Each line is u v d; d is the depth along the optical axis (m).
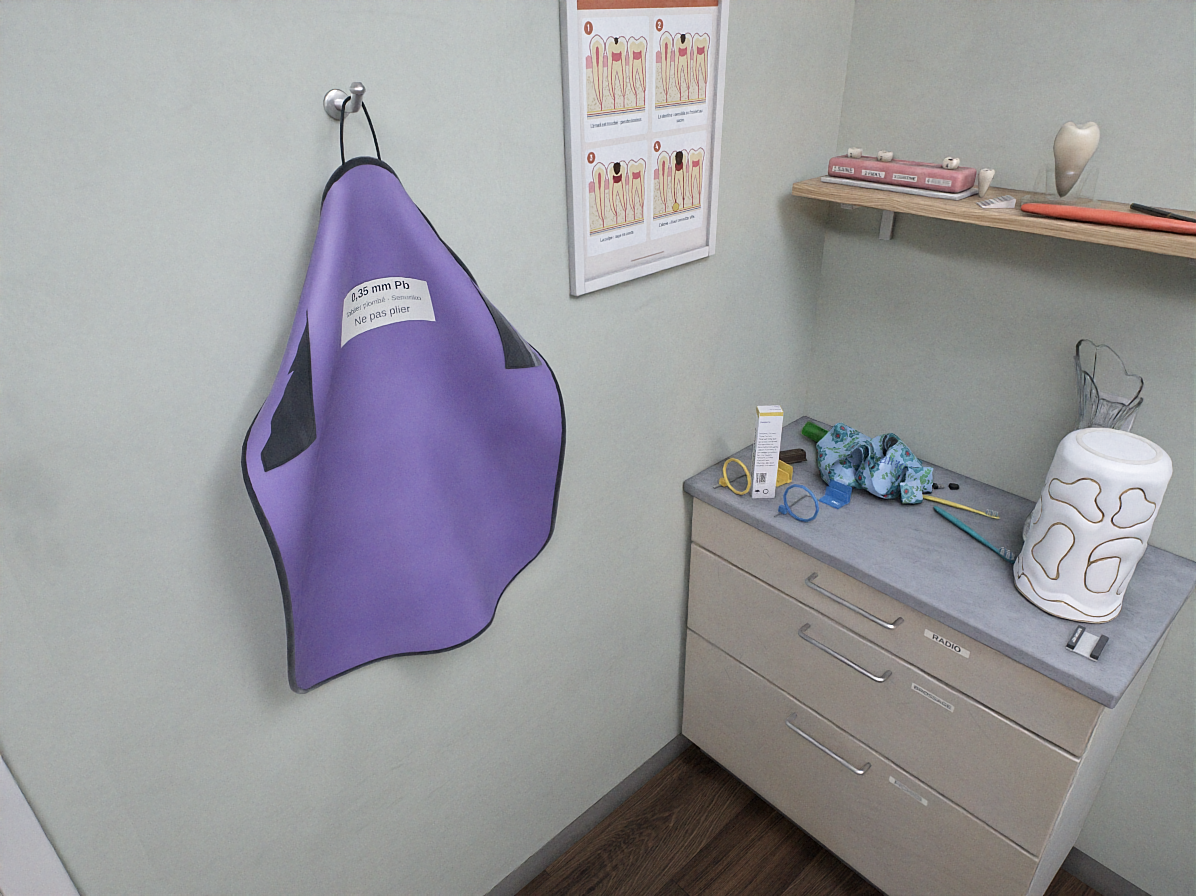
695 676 1.855
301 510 0.929
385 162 0.914
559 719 1.631
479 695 1.428
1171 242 1.067
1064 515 1.188
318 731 1.199
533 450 1.197
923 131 1.448
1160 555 1.376
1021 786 1.286
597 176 1.175
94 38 0.726
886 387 1.687
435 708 1.360
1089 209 1.142
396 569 1.138
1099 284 1.325
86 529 0.870
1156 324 1.285
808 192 1.440
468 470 1.195
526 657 1.482
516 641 1.445
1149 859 1.623
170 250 0.828
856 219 1.604
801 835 1.862
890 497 1.542
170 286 0.840
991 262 1.439
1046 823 1.276
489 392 1.114
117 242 0.794
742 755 1.826
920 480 1.530
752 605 1.617
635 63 1.149
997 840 1.362
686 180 1.308
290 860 1.254
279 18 0.822
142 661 0.968
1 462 0.793
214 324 0.884
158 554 0.934
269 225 0.887
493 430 1.167
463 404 1.129
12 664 0.868
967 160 1.409
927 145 1.451
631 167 1.215
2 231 0.729
